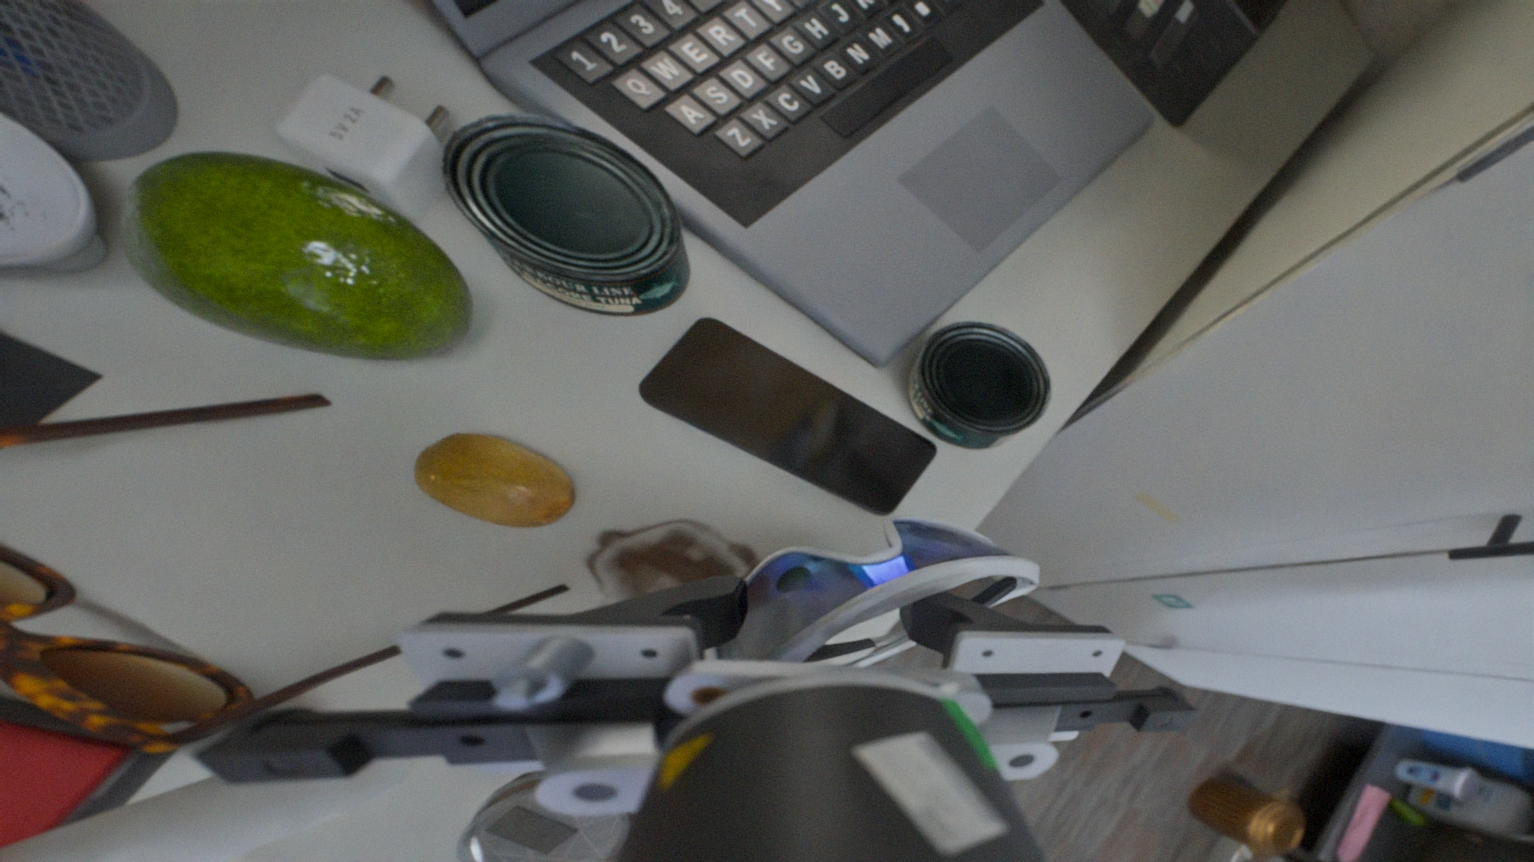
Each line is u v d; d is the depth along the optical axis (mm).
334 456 206
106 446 185
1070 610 1021
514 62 207
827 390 266
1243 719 1409
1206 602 664
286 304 157
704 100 230
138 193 140
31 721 173
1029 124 290
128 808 135
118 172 182
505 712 80
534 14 206
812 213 251
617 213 212
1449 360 239
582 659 80
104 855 119
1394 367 254
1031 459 322
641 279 217
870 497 278
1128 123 314
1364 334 244
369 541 212
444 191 213
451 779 227
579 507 237
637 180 213
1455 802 1322
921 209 271
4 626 156
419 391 215
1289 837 1181
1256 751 1436
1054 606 1047
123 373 185
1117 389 374
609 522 242
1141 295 344
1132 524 541
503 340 224
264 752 68
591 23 215
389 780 207
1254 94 369
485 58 204
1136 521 531
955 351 269
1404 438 291
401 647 76
